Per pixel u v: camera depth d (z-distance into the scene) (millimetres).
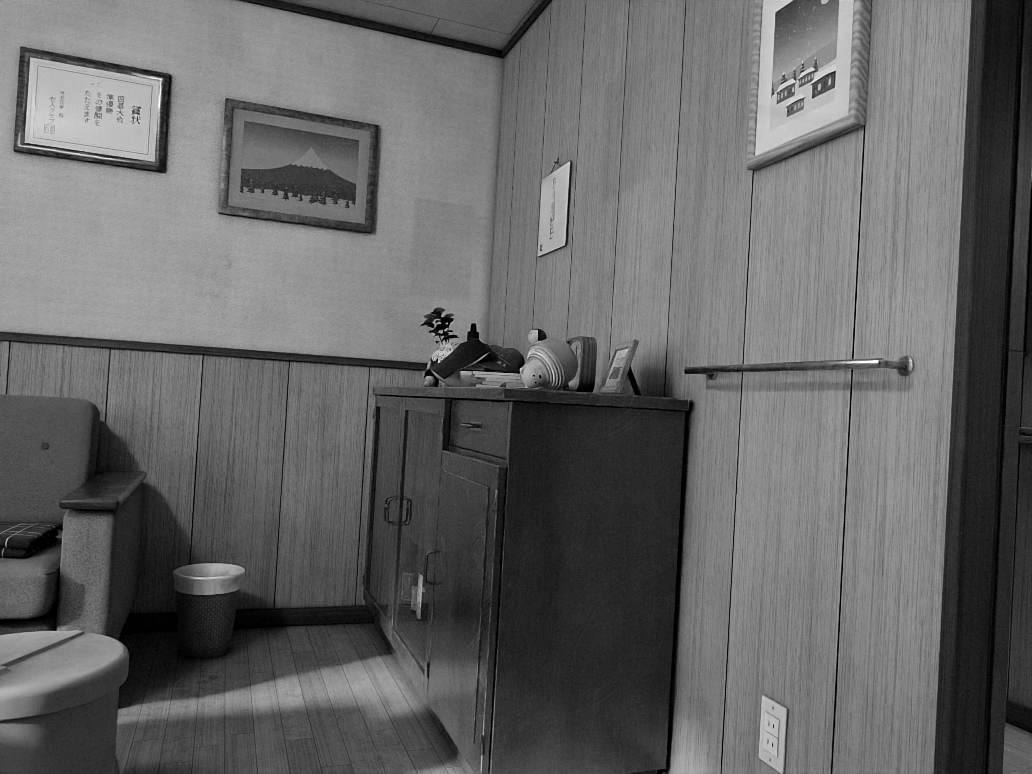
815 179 1525
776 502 1575
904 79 1333
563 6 2806
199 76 3000
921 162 1290
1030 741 2384
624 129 2300
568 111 2705
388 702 2398
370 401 3234
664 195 2061
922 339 1267
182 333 2984
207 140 3011
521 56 3203
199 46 3000
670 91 2064
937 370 1237
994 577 1205
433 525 2201
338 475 3190
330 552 3181
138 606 2936
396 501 2682
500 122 3412
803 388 1521
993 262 1190
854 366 1307
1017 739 2394
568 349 1927
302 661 2719
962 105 1223
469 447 1996
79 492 2228
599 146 2454
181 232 2981
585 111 2570
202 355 3009
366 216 3201
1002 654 1204
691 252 1923
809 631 1466
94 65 2853
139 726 2130
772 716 1535
